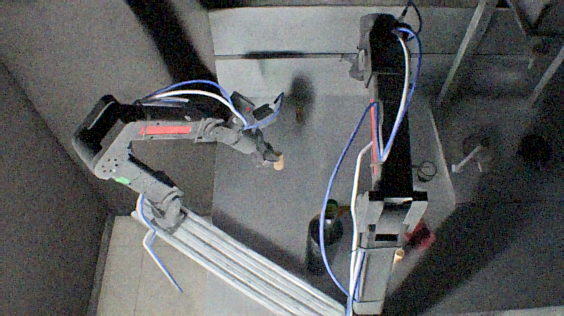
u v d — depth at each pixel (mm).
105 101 706
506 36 1141
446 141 1196
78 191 1678
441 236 1049
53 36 1120
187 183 1805
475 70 1226
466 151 1153
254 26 1107
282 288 947
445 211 1088
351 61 851
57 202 1506
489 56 1191
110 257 1939
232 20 1089
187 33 1130
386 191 587
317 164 1171
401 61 650
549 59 1189
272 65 1199
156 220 1000
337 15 1082
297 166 1167
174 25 1106
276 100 988
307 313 915
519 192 1101
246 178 1145
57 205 1505
